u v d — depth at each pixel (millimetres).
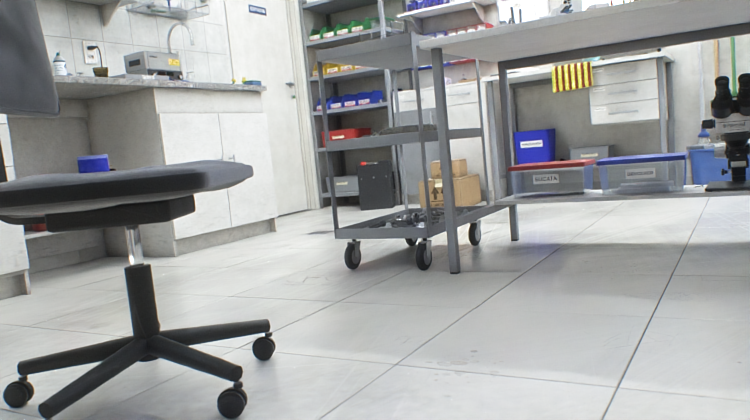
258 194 3827
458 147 4625
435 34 4867
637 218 3097
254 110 3846
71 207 1103
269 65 4941
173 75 3537
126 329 1889
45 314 2208
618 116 3949
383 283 2183
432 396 1175
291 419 1133
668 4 1744
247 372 1405
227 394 1154
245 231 3803
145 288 1294
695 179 3859
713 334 1361
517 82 4679
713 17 2056
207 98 3517
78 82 2801
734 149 2147
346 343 1547
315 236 3577
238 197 3678
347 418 1115
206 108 3508
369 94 5171
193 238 3450
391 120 4869
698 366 1196
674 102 4244
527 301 1774
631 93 3894
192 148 3388
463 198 4221
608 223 3031
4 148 2537
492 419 1055
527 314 1643
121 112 3344
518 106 4772
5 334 1975
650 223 2911
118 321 2001
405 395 1192
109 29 3628
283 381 1327
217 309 2034
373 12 5271
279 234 3833
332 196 2463
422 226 2380
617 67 3914
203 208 3442
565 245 2566
